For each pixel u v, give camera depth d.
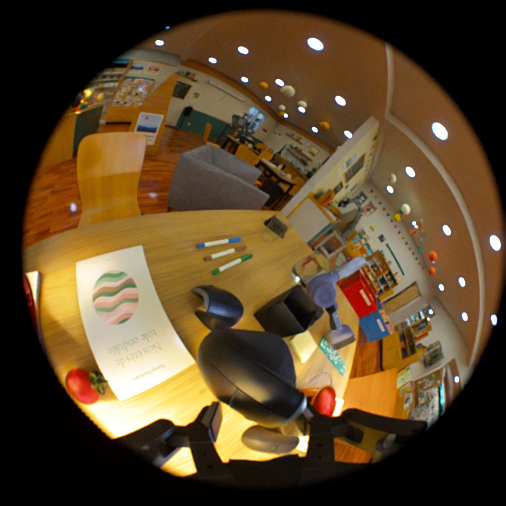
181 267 0.255
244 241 0.430
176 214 0.324
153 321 0.148
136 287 0.158
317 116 2.701
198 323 0.210
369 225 4.563
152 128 1.097
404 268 3.802
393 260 4.113
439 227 1.309
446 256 1.330
